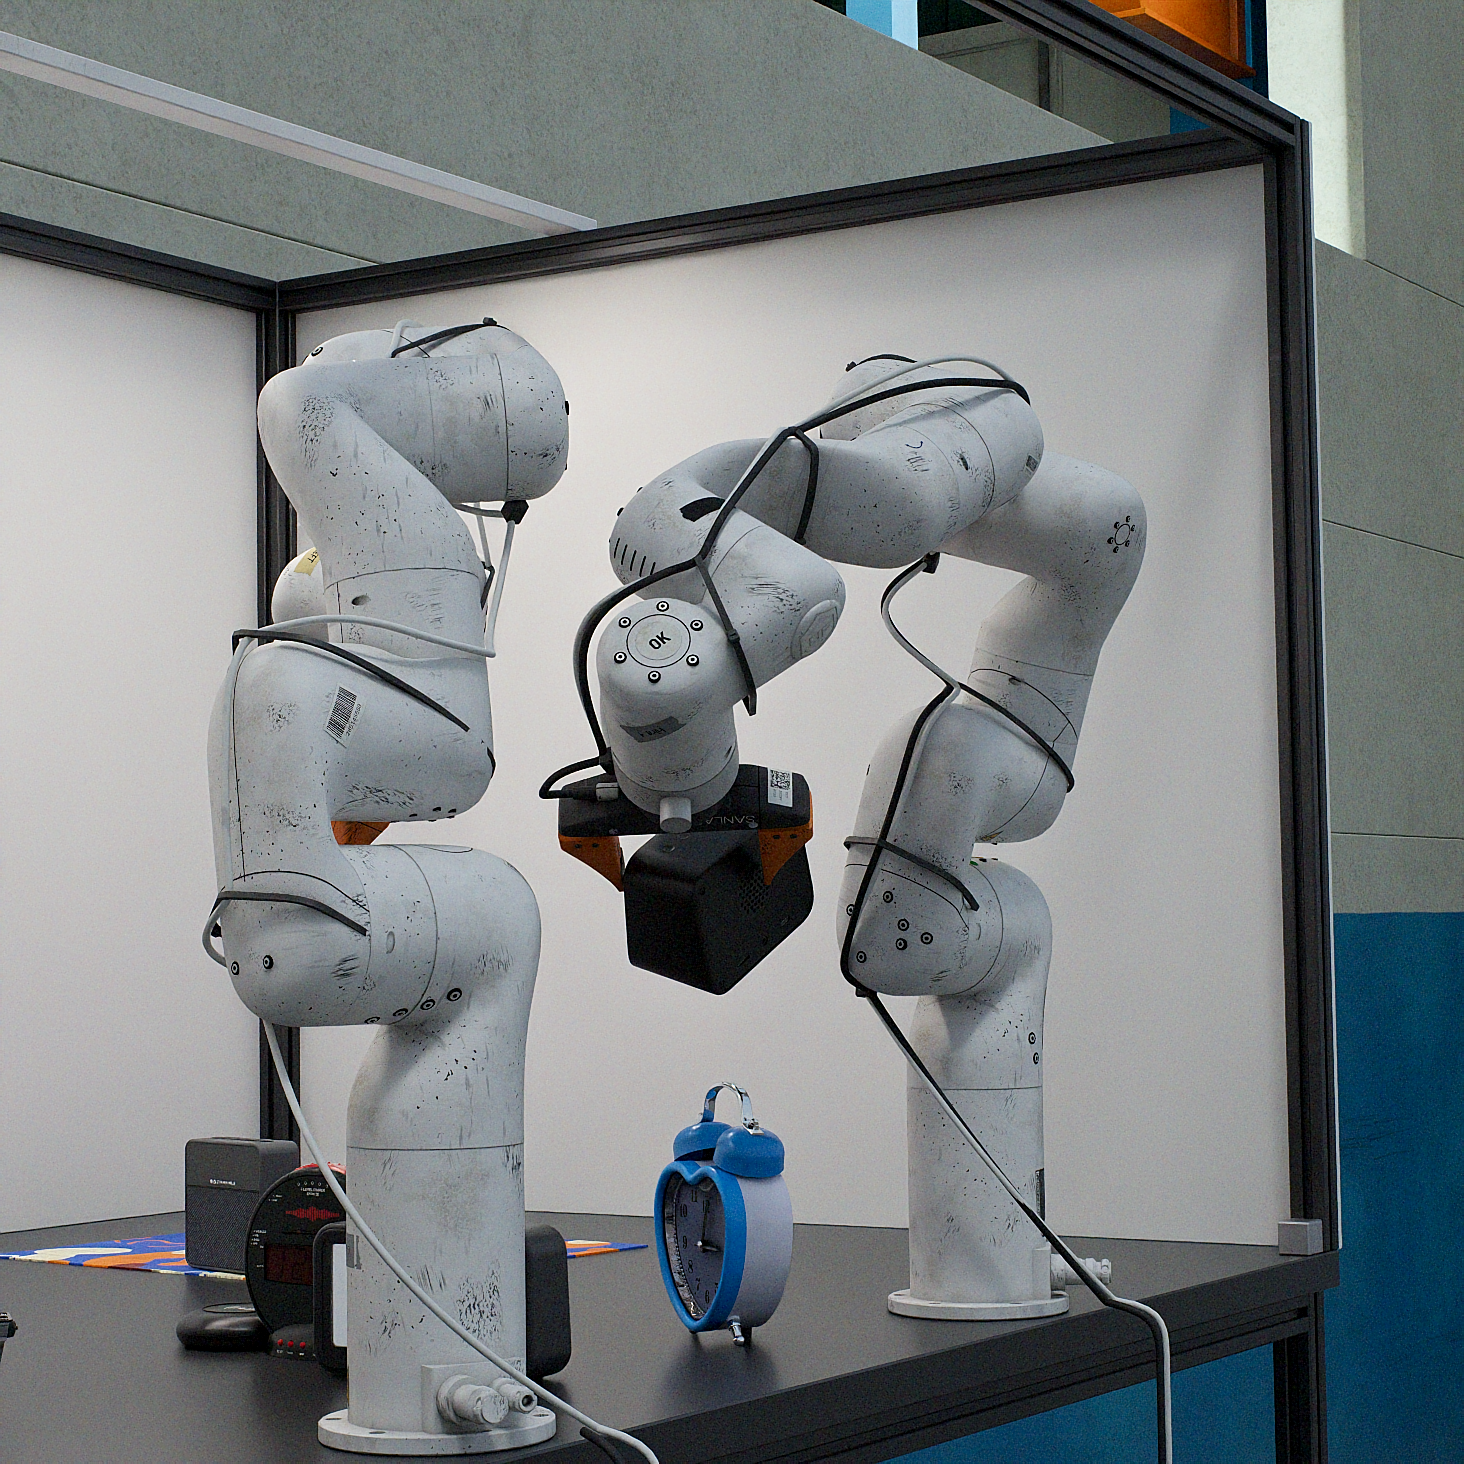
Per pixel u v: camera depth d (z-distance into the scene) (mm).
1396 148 6363
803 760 2815
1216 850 2590
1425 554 6395
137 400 3011
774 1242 1974
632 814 1881
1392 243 6317
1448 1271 6311
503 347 1825
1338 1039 5870
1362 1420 5881
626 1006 2909
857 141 4478
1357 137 6208
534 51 3811
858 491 1886
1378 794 6106
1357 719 6030
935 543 1911
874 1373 1884
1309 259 2561
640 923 1970
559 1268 1843
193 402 3078
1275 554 2541
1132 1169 2618
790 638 1774
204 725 3070
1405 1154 6138
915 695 2754
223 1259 2443
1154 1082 2611
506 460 1738
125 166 3191
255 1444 1630
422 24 3624
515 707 2996
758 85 4254
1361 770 6035
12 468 2867
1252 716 2578
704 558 1771
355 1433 1597
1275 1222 2546
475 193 2807
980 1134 2115
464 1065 1617
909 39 4750
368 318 3119
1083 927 2654
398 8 3587
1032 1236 2126
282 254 3393
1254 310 2594
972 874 2118
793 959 2811
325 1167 1562
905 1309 2120
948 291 2755
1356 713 6027
